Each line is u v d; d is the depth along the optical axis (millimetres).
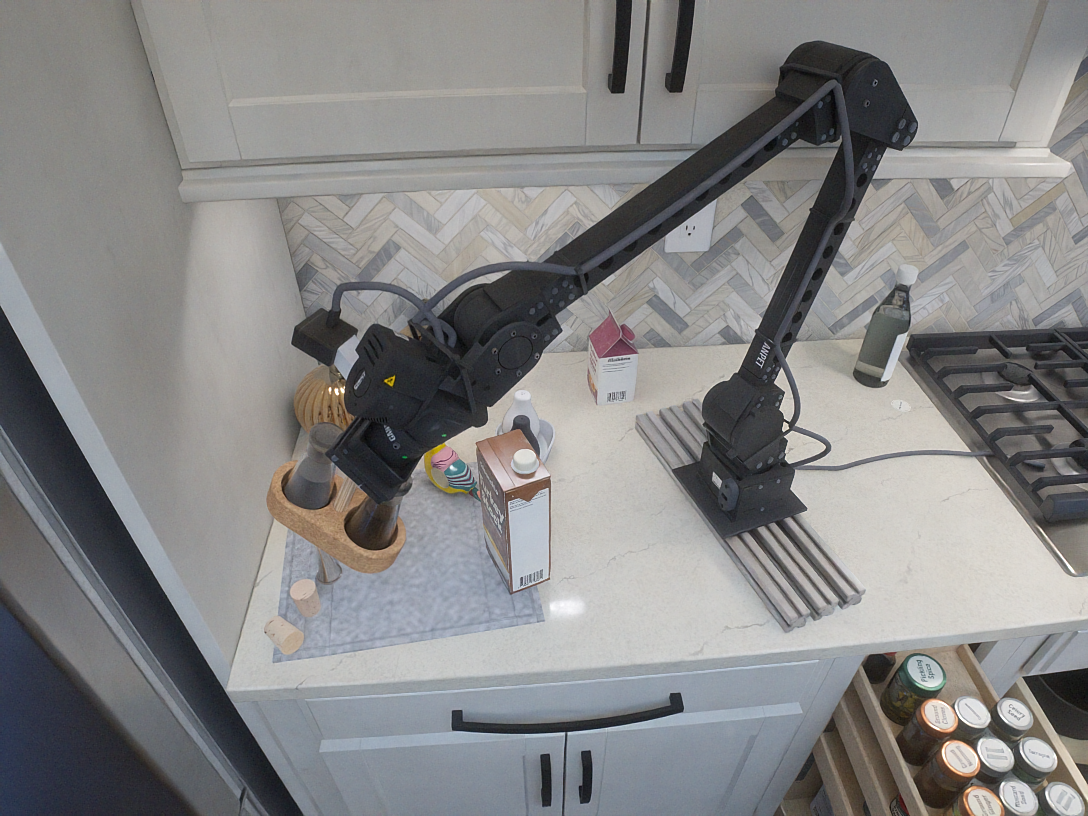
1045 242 1224
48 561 553
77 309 542
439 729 910
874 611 853
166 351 691
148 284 660
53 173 515
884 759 967
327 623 841
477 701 869
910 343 1254
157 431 665
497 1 652
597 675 812
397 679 788
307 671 795
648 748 1019
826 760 1070
